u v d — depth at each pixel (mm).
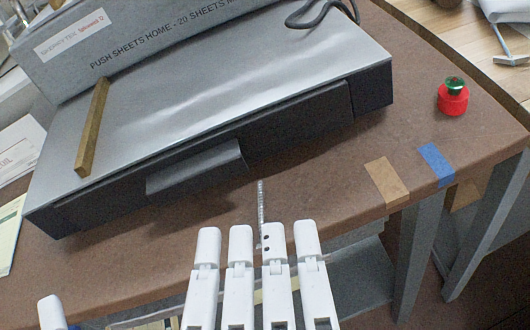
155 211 369
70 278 343
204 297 161
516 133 285
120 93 422
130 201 345
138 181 328
